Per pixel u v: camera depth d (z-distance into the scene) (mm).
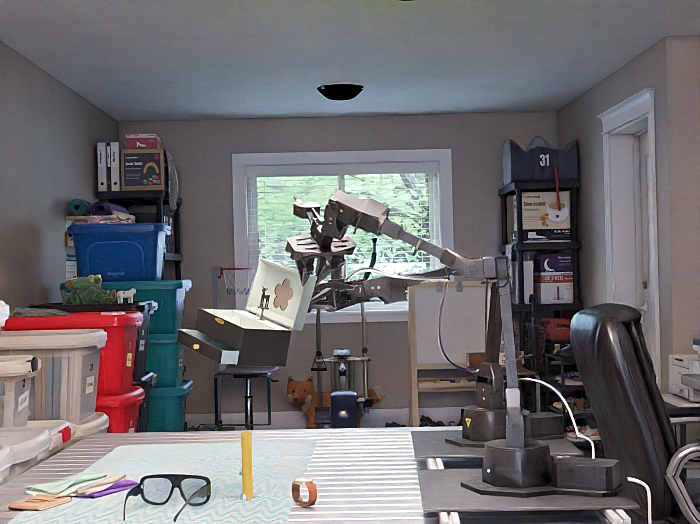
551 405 7791
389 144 8471
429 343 8152
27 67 5931
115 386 4796
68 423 3841
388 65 6377
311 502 2146
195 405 8447
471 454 2495
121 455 2813
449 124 8477
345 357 7978
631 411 3502
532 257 8041
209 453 2810
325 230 2205
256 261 8527
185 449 2883
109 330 4757
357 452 2775
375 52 5982
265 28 5322
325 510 2120
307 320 8443
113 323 4733
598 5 5017
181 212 8448
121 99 7389
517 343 7898
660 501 3514
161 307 6075
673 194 5738
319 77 6721
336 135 8465
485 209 8480
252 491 2234
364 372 8006
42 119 6214
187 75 6544
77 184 7035
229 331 2266
